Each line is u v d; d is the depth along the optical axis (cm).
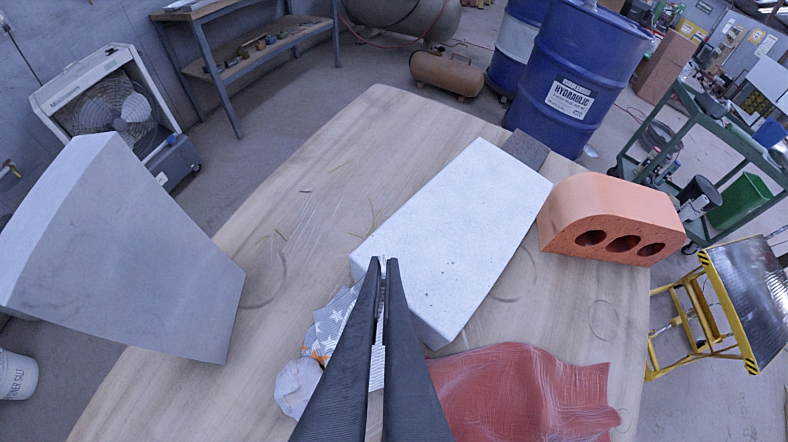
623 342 27.0
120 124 90.3
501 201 28.0
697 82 416.0
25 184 77.0
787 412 68.7
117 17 88.5
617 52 89.7
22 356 65.3
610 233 27.8
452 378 23.2
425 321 21.0
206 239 21.6
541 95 128.8
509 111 164.5
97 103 78.2
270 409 22.0
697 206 110.0
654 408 86.4
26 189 78.1
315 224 34.0
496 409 23.2
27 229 7.1
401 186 38.1
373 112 47.3
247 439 20.0
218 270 23.6
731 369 91.9
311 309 28.1
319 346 24.9
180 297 17.9
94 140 10.6
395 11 209.6
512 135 42.0
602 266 33.0
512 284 31.1
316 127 173.6
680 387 90.5
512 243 25.3
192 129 171.4
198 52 147.0
